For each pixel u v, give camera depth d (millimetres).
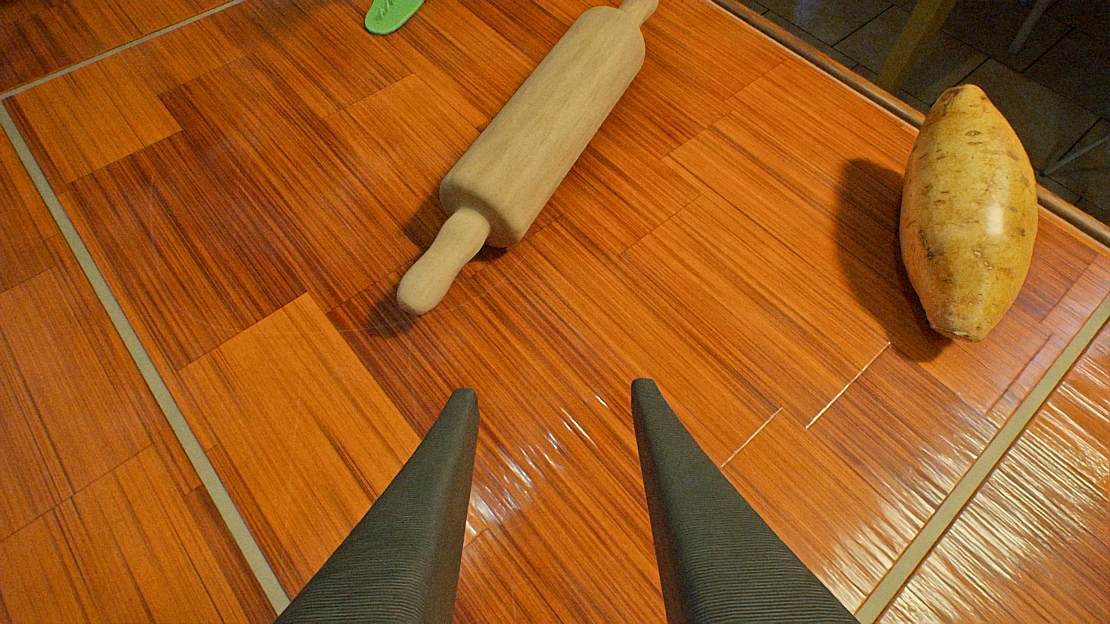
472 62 341
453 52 346
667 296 264
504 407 236
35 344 246
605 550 210
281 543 209
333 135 310
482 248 275
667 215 287
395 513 73
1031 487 224
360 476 221
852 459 228
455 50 346
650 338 253
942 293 238
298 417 232
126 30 350
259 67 336
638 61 307
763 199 293
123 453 224
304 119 315
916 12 1350
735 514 69
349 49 345
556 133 263
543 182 258
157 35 350
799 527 215
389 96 326
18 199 285
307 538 210
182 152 302
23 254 269
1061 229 287
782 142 314
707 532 67
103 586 201
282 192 290
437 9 366
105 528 210
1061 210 294
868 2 1894
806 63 347
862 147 313
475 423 98
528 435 230
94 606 198
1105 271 275
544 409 236
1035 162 1551
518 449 228
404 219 283
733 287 267
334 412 234
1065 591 206
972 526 216
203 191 289
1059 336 257
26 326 250
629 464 225
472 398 98
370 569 65
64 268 265
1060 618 202
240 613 198
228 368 242
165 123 312
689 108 325
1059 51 1786
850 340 254
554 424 233
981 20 1857
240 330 251
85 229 276
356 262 270
